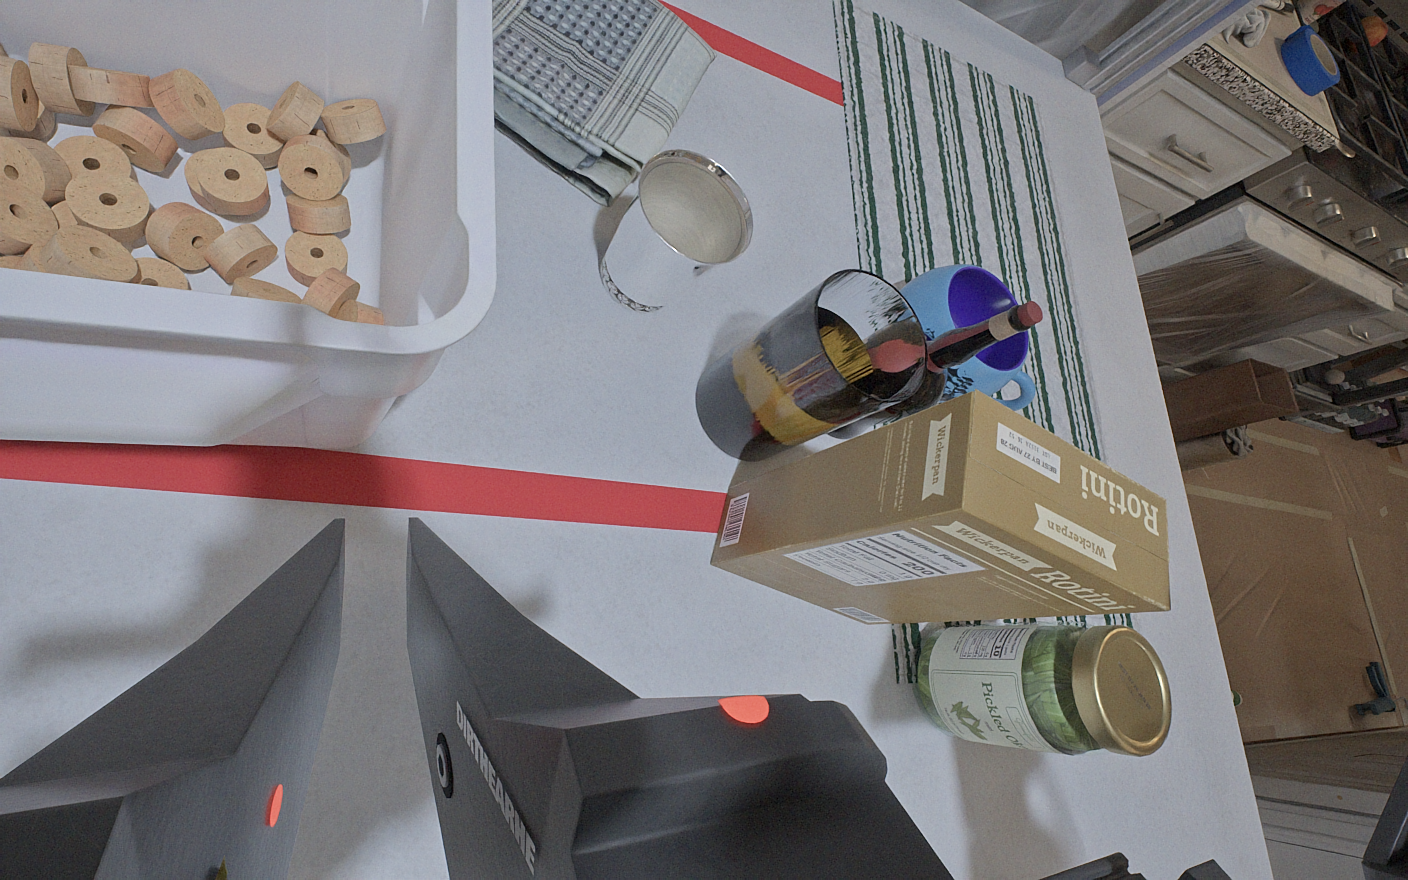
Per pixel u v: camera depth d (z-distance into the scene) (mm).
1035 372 616
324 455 330
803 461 361
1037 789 485
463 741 79
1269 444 2768
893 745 438
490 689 73
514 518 364
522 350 392
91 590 277
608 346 420
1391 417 3059
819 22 611
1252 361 1979
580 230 433
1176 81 1083
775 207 521
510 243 407
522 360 391
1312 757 1882
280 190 351
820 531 321
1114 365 686
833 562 343
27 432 180
